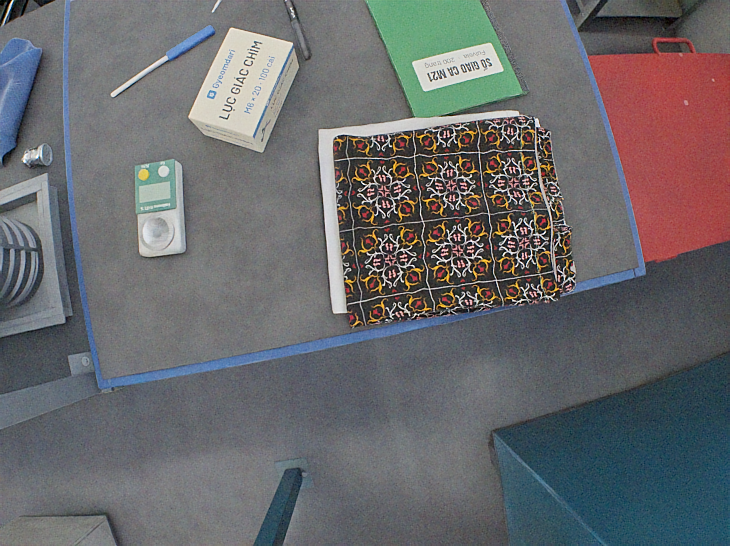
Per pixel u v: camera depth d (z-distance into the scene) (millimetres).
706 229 800
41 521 1422
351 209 522
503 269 543
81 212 562
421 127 550
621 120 805
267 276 560
